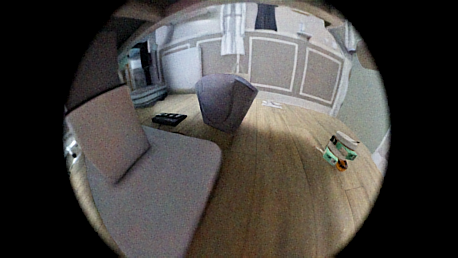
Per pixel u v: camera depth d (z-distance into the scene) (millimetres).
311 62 781
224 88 473
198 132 588
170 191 227
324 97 940
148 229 121
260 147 482
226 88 465
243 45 933
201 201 216
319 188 253
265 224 197
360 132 466
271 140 528
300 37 652
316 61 742
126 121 233
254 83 1195
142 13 83
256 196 279
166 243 107
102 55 83
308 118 821
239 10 633
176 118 661
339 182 238
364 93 360
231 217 224
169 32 950
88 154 95
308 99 1059
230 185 317
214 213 233
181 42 1046
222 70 1204
